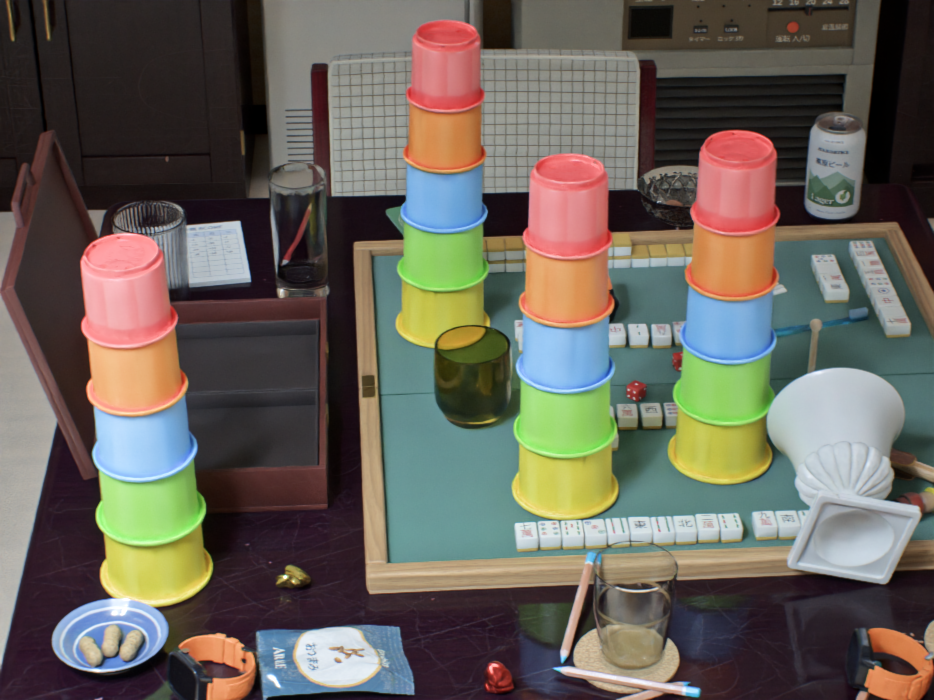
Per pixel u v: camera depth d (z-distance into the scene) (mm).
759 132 3710
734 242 1946
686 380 2053
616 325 2307
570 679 1849
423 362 2275
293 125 3849
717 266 1964
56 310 2069
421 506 2050
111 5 3611
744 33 3611
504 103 2815
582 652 1874
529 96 2812
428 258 2252
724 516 2006
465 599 1945
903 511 1898
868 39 3612
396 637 1896
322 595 1951
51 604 1943
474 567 1950
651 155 2853
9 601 2881
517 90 2809
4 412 3280
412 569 1948
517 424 2041
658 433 2155
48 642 1896
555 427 1985
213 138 3737
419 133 2192
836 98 3683
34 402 3304
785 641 1891
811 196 2550
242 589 1960
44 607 1939
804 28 3611
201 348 2269
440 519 2032
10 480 3125
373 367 2247
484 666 1864
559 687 1840
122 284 1772
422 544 1998
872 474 1957
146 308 1791
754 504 2049
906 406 2195
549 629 1907
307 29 3754
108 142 3741
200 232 2539
